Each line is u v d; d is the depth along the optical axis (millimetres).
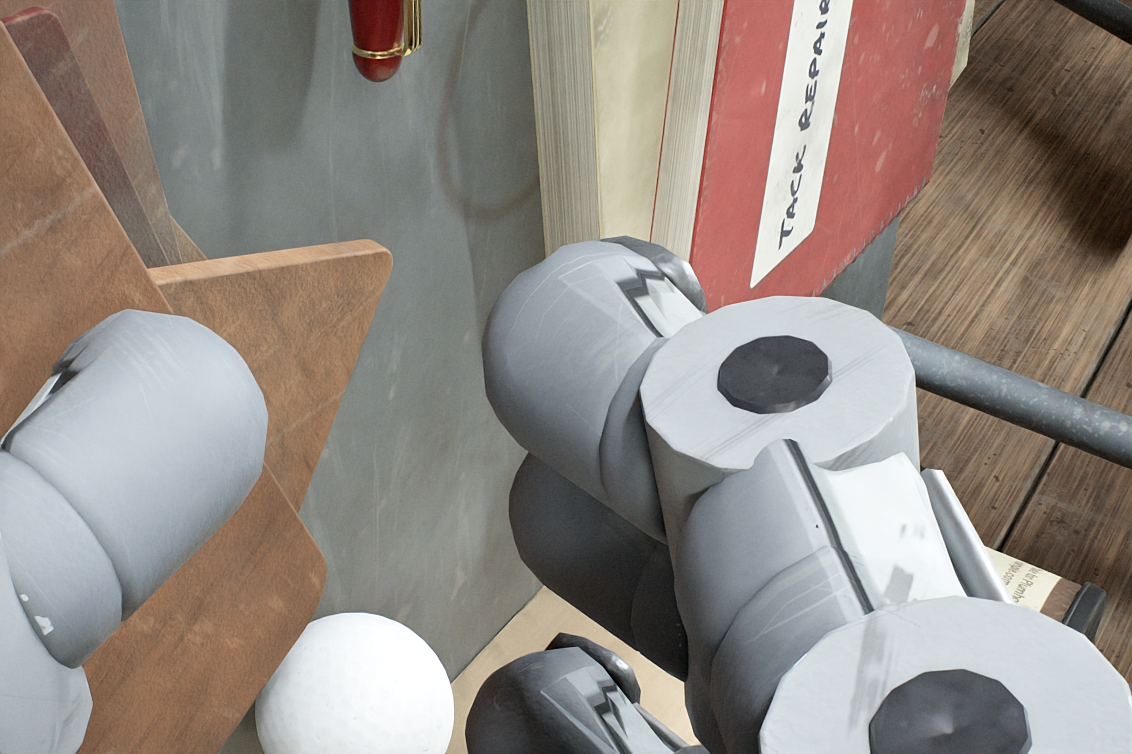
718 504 87
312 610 268
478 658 453
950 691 71
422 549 402
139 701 230
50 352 183
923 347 909
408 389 367
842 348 93
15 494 101
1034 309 1167
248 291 218
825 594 78
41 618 101
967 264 1207
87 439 105
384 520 379
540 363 101
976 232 1241
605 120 368
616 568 118
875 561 82
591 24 345
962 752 69
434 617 422
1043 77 1443
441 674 348
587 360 99
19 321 176
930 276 1194
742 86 400
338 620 346
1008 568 599
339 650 336
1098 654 72
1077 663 72
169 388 109
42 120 166
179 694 240
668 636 115
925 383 909
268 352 228
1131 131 1376
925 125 566
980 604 75
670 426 90
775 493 84
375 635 341
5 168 164
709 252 421
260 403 116
